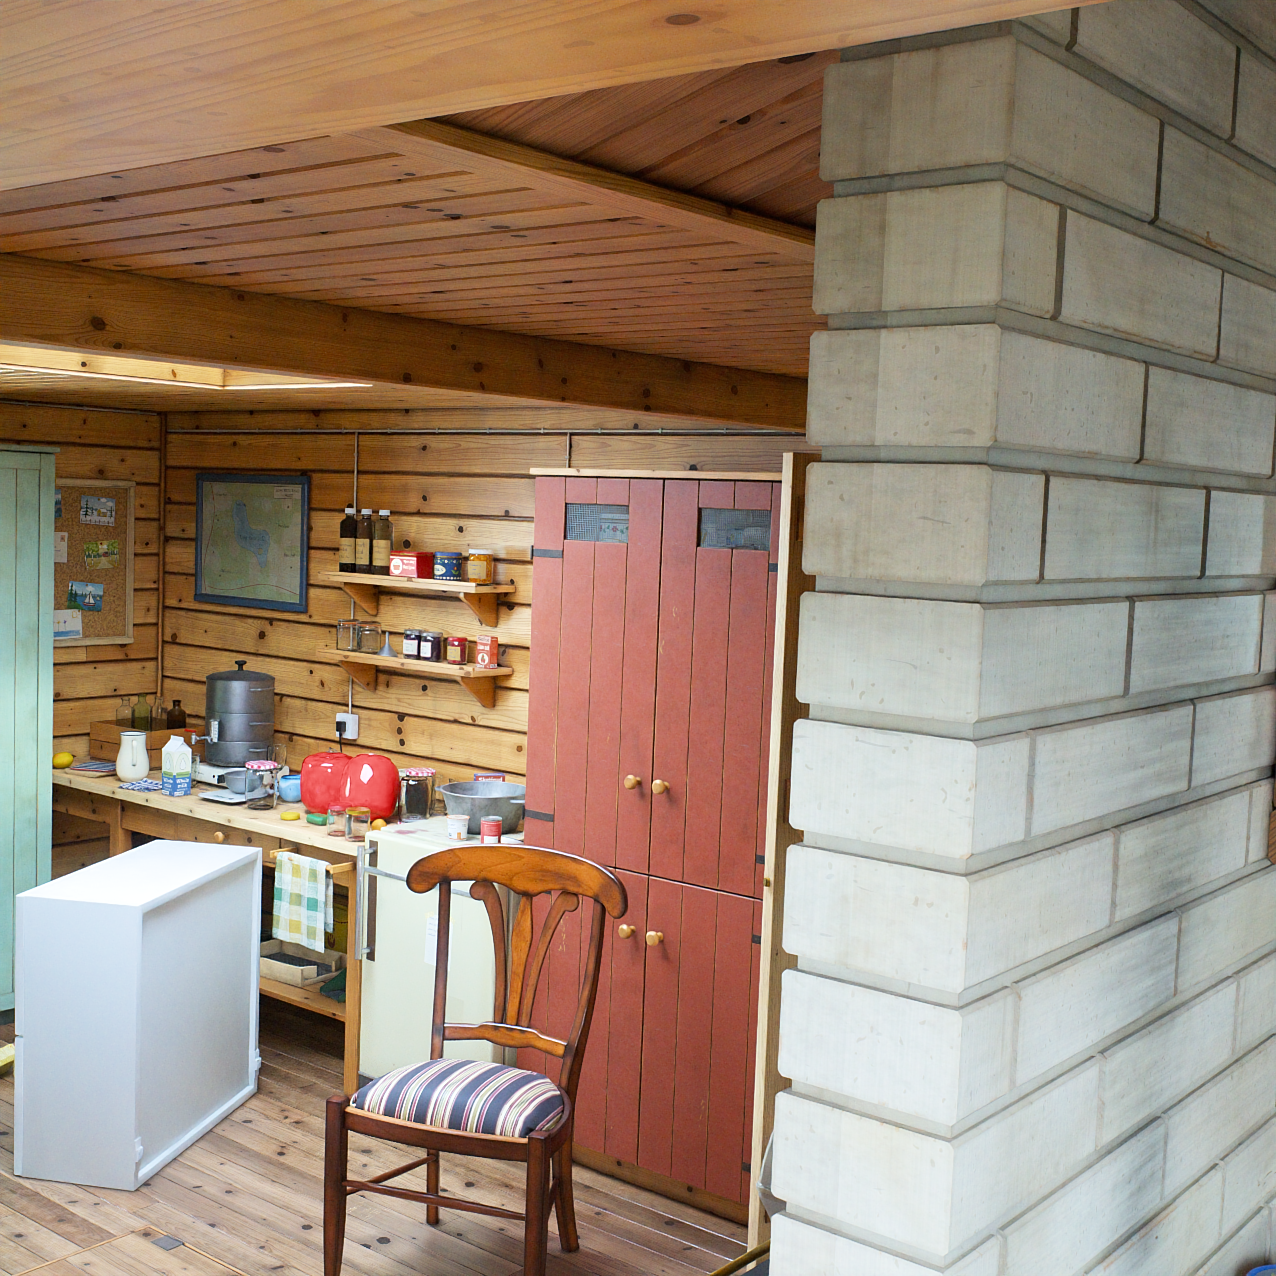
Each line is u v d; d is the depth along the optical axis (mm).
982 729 901
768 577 4017
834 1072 948
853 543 926
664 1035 4276
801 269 2071
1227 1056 1257
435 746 5584
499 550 5359
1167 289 1040
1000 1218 971
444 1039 4090
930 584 904
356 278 2315
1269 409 1214
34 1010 4292
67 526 6174
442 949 4142
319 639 5941
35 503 5445
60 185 1686
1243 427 1173
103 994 4248
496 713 5396
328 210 1773
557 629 4455
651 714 4261
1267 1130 1358
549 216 1758
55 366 4267
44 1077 4300
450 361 2861
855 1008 937
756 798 4062
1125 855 1062
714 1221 4226
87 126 268
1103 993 1052
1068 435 941
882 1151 930
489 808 4805
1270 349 1207
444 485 5508
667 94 1391
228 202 1748
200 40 214
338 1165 3772
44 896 4273
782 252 1852
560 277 2225
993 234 865
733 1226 4200
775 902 3705
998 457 889
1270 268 1192
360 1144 4639
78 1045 4273
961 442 882
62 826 6269
